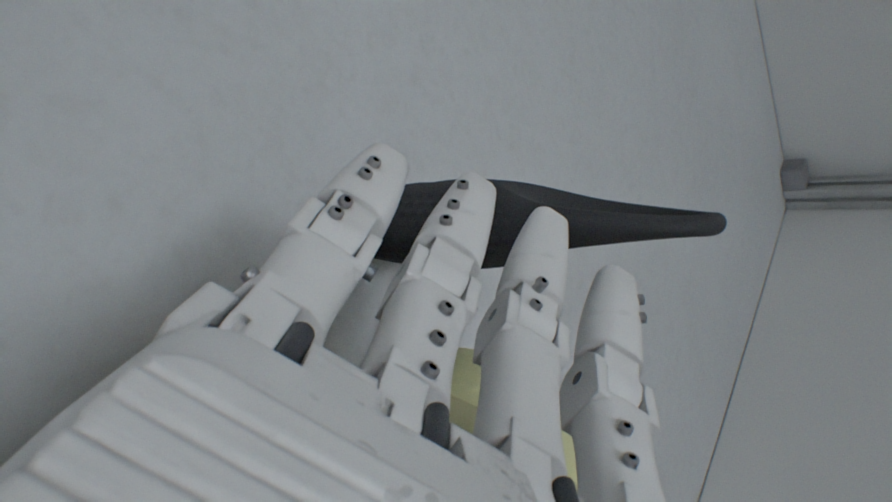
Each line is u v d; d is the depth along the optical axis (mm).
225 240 220
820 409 620
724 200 636
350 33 260
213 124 215
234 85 221
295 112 241
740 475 606
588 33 413
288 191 239
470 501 60
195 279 212
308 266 95
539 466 88
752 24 699
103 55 187
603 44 429
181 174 207
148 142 199
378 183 123
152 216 200
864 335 657
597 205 214
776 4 697
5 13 167
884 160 757
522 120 357
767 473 596
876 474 554
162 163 202
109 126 189
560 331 126
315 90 248
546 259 140
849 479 561
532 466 88
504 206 197
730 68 641
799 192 809
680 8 534
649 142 491
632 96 466
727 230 646
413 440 66
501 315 122
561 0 386
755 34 708
